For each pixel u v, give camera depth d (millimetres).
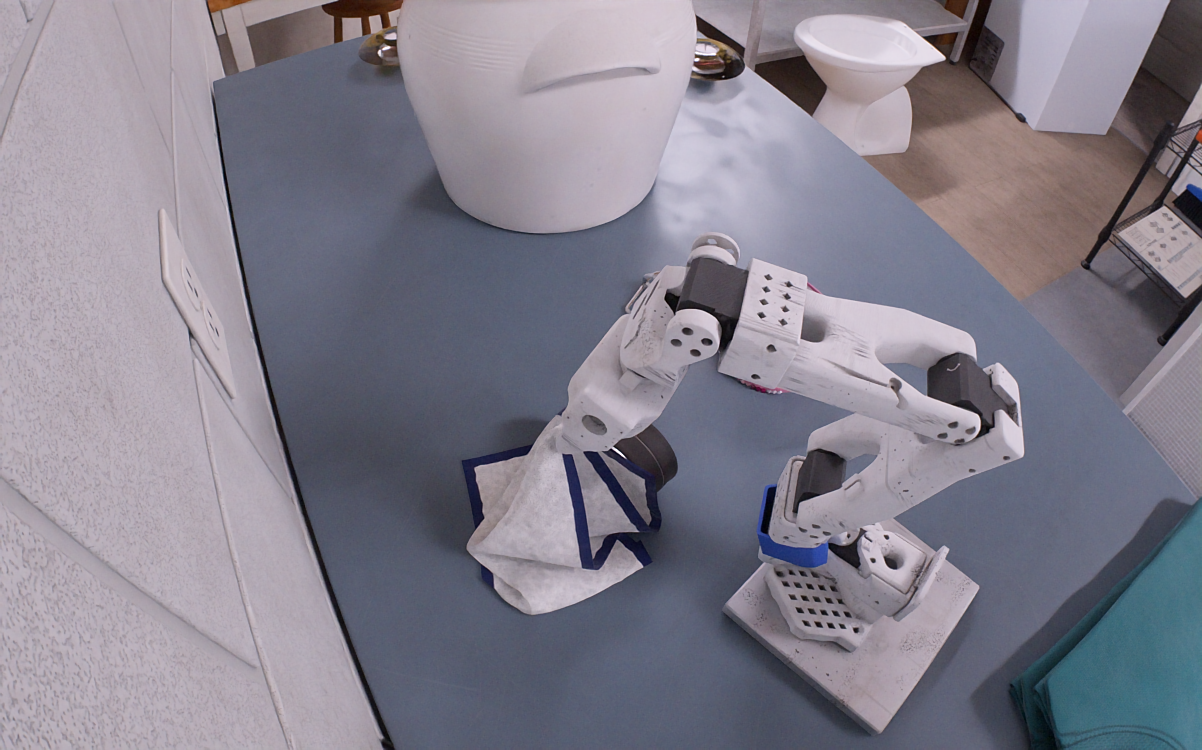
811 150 860
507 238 736
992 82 2653
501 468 562
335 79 954
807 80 2537
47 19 231
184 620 204
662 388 376
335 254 717
